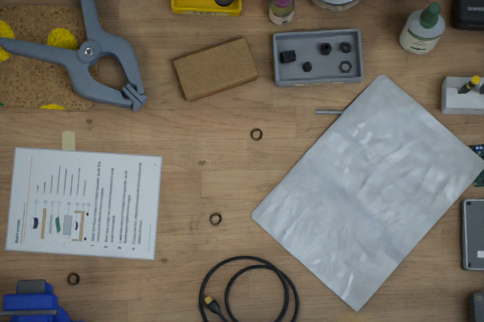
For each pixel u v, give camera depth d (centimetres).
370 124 172.5
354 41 175.0
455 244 170.6
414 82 174.4
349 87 174.3
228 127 173.3
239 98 174.0
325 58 174.6
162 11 176.0
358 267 169.4
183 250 170.3
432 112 173.7
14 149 172.6
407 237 170.5
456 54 175.2
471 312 167.0
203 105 173.8
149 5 176.2
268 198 171.3
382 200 171.1
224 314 168.9
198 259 170.1
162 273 169.8
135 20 175.8
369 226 170.0
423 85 174.4
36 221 170.9
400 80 174.5
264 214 170.7
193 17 175.9
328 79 171.9
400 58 175.0
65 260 170.1
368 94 173.4
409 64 174.9
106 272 169.8
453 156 172.2
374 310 169.1
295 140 173.0
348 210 170.3
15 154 172.4
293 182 171.3
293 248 170.2
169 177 172.0
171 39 175.4
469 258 168.9
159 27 175.6
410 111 172.9
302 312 169.0
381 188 171.2
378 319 168.9
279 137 173.1
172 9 174.4
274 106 173.8
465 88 164.8
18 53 170.9
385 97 173.4
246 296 169.3
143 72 174.5
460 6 171.3
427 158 172.1
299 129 173.3
